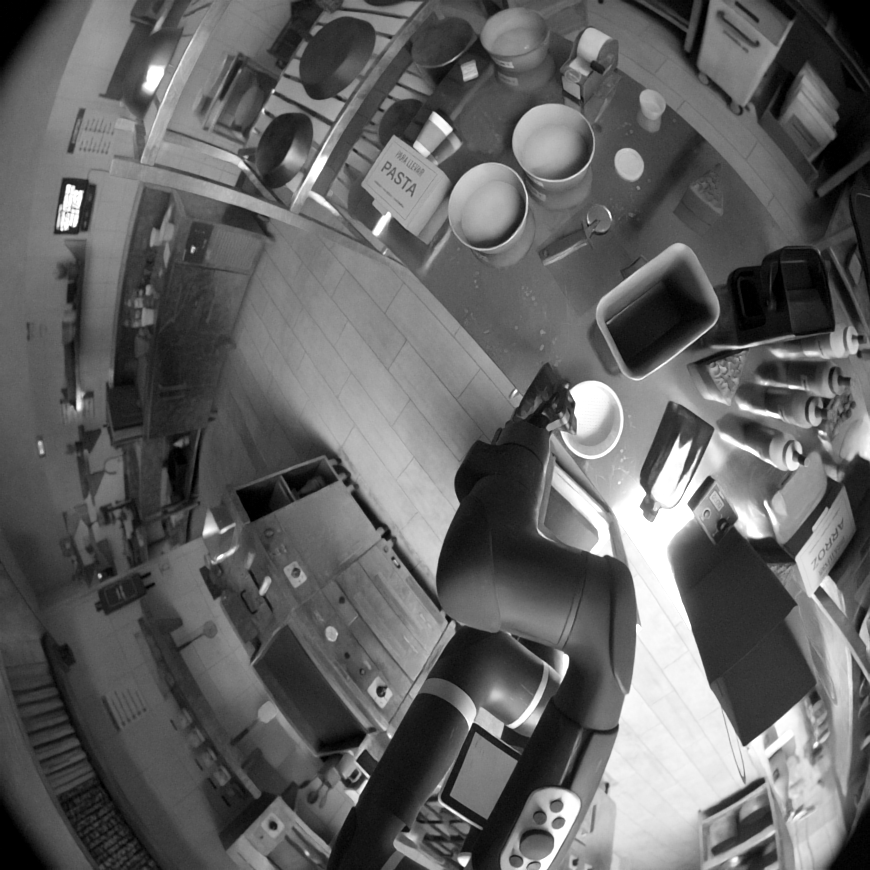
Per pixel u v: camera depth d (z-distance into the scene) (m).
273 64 1.412
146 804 0.513
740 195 0.368
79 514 2.116
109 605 0.941
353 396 1.964
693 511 0.508
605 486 0.610
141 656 0.969
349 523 1.713
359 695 1.089
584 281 0.568
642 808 1.415
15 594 0.333
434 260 0.700
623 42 0.887
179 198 1.388
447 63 0.683
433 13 0.705
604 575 0.233
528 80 0.518
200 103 1.134
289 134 0.560
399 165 0.635
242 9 0.895
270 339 2.265
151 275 1.600
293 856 0.792
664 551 0.563
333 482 1.921
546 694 0.463
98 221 1.137
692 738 1.231
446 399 1.692
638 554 1.352
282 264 2.109
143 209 1.278
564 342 0.607
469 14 1.192
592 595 0.223
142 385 1.847
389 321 1.773
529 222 0.594
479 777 0.391
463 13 1.204
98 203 1.058
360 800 0.279
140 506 2.502
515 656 0.505
